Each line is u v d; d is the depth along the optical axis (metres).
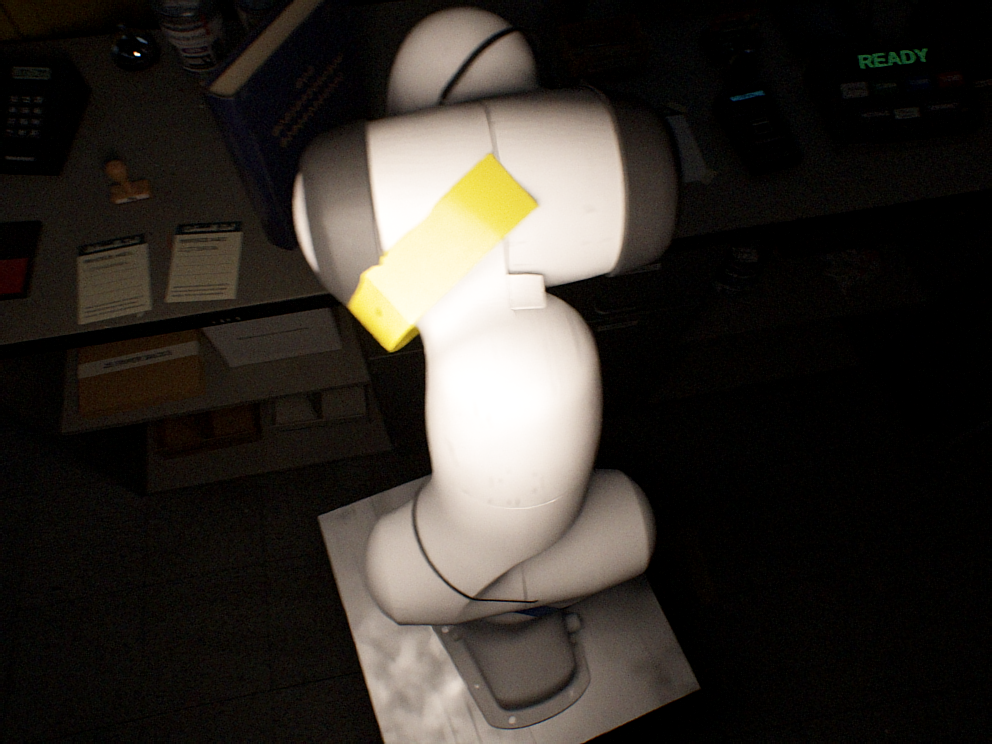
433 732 0.830
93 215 1.108
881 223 1.207
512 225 0.340
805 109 1.230
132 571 1.751
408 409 1.527
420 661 0.865
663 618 0.891
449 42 0.402
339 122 1.041
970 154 1.185
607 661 0.867
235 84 0.830
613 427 1.941
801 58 1.289
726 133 1.187
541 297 0.367
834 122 1.178
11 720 1.602
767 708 1.627
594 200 0.350
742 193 1.142
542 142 0.344
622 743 1.591
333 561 0.919
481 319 0.361
